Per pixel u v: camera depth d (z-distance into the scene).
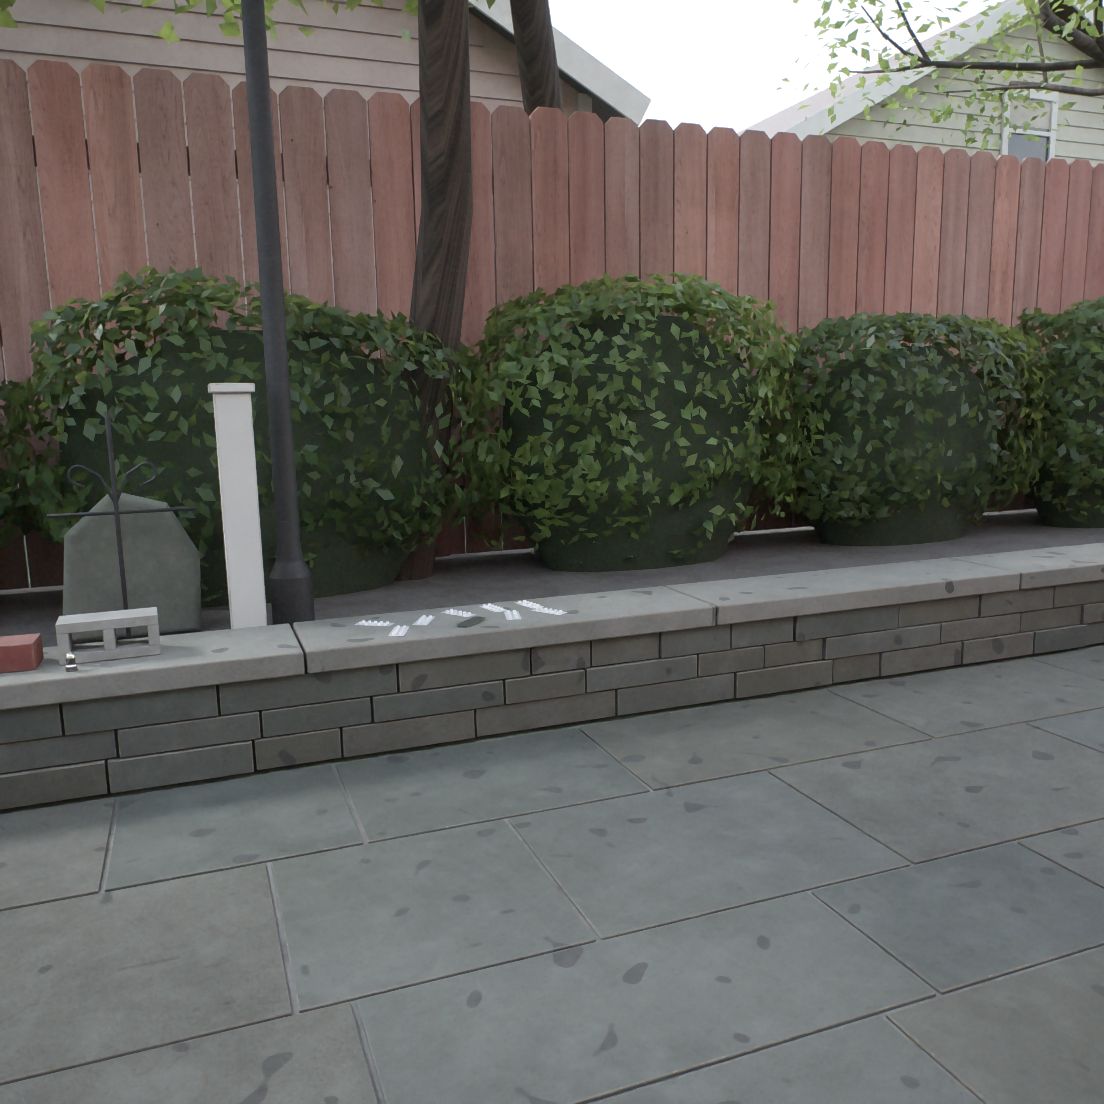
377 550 2.917
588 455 2.996
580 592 2.868
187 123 2.993
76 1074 1.158
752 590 2.630
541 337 3.521
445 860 1.681
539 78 4.908
